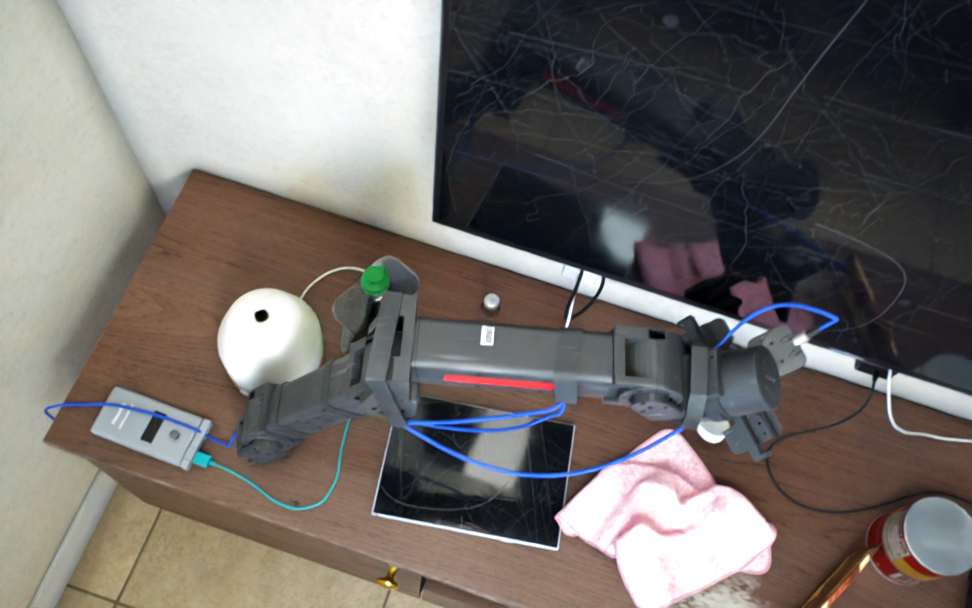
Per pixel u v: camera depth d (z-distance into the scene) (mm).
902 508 1118
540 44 689
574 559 1128
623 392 805
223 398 1178
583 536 1137
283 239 1280
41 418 1327
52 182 1159
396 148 1099
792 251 827
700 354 827
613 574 1124
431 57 923
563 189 856
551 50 691
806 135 685
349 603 1608
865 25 577
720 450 1201
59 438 1141
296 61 1004
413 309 804
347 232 1292
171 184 1398
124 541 1622
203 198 1297
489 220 953
